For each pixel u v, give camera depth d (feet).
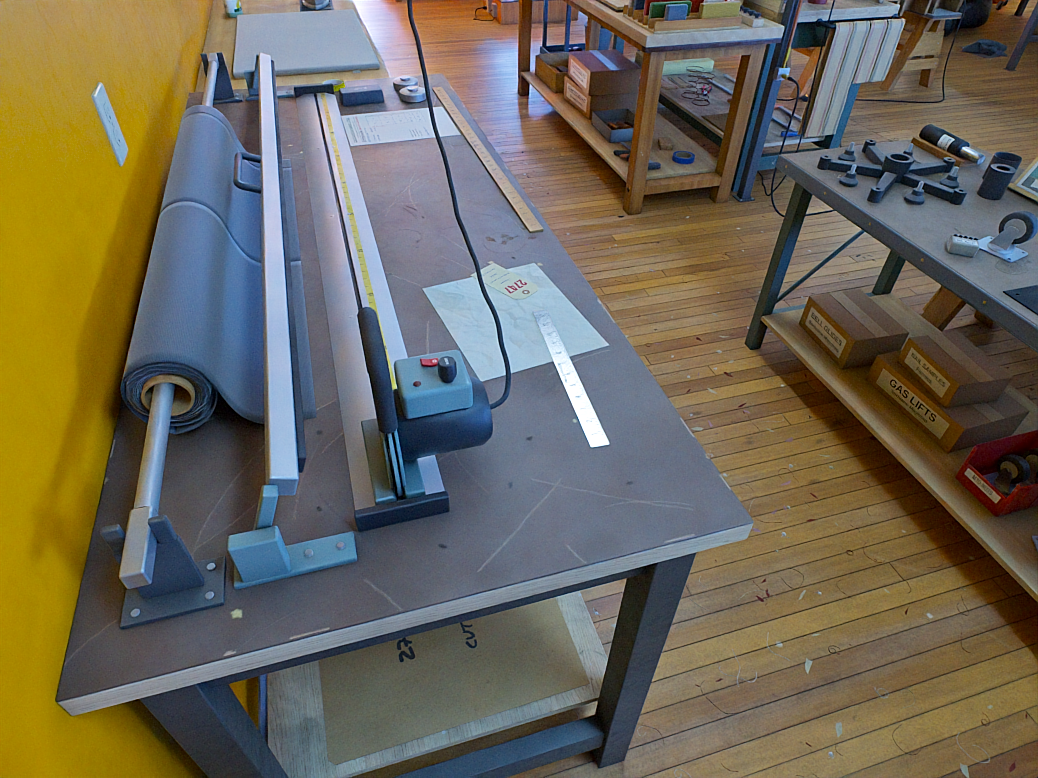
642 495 2.627
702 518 2.546
